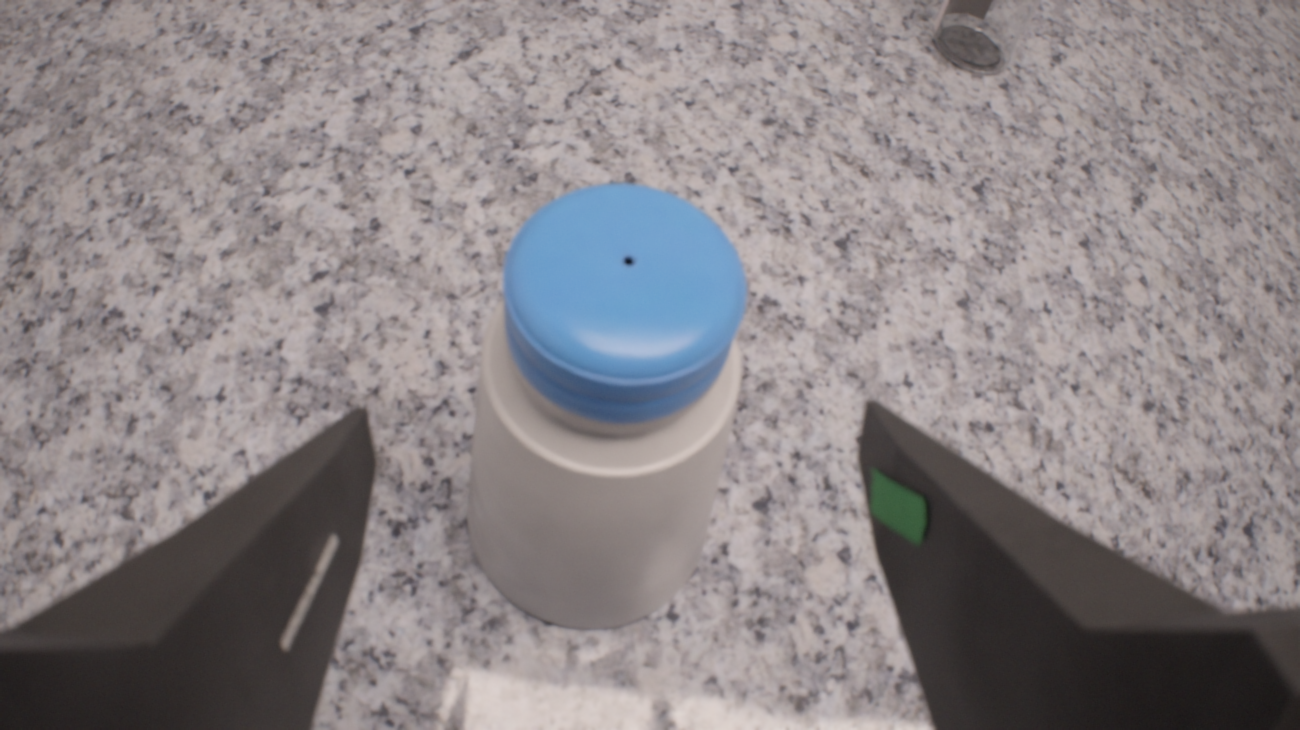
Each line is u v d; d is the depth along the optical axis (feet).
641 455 0.494
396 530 0.735
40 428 0.739
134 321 0.805
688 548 0.648
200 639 0.259
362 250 0.871
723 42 1.080
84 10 1.023
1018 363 0.884
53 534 0.693
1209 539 0.804
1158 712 0.203
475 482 0.629
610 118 0.992
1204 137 1.121
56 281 0.818
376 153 0.935
